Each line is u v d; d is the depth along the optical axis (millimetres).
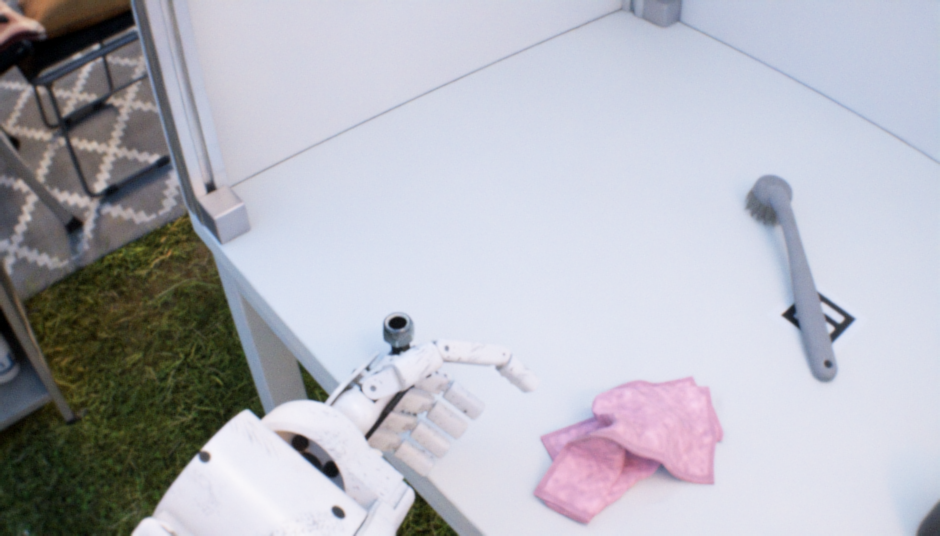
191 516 341
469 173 873
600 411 604
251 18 770
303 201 844
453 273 765
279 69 827
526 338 706
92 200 2072
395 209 832
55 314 1772
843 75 952
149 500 1426
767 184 799
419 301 740
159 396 1606
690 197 841
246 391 1603
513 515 583
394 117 953
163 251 1924
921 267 761
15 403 1444
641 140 914
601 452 588
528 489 599
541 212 826
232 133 830
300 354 774
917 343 688
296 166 888
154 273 1869
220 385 1629
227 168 849
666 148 903
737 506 581
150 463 1473
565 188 853
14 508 1387
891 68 888
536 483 603
